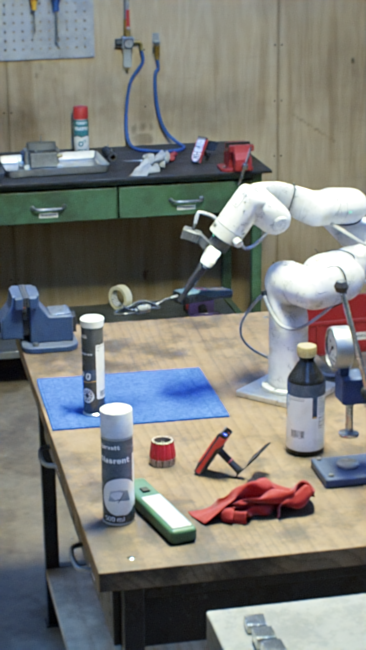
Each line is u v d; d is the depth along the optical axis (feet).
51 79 21.403
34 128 21.565
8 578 15.498
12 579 15.476
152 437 11.306
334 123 22.461
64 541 16.313
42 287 22.301
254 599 9.769
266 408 11.855
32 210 19.826
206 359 12.972
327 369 12.702
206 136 22.120
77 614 13.493
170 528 9.585
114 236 22.292
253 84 22.028
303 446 10.885
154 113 21.858
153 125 21.909
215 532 9.754
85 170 20.082
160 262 22.559
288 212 11.620
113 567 9.296
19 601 15.025
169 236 22.466
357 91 22.384
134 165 20.597
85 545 9.768
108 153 20.863
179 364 12.856
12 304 13.109
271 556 9.436
